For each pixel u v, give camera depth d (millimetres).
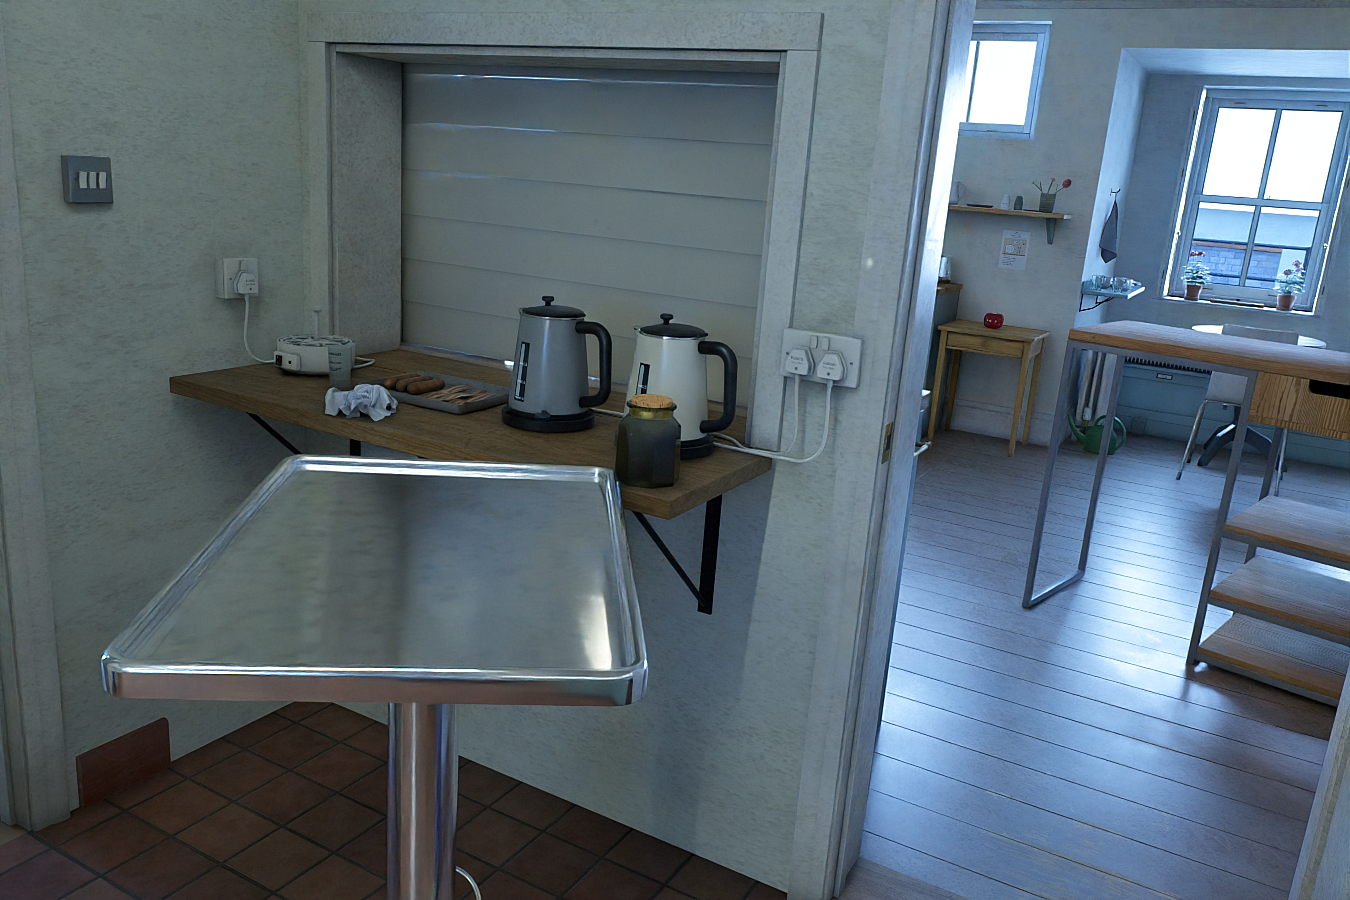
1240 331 5320
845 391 1887
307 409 2016
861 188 1802
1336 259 6308
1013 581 3962
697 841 2246
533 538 1380
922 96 1713
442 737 1346
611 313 2406
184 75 2151
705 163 2190
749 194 2155
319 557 1265
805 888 2116
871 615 1995
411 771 1345
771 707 2091
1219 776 2721
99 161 2010
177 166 2176
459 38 2133
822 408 1915
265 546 1286
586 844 2261
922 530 4464
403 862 1382
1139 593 3938
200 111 2197
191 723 2475
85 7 1957
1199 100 6390
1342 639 3066
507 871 2158
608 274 2380
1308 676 3192
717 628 2118
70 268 2024
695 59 1904
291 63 2367
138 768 2353
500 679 987
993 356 6176
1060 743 2823
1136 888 2255
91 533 2165
